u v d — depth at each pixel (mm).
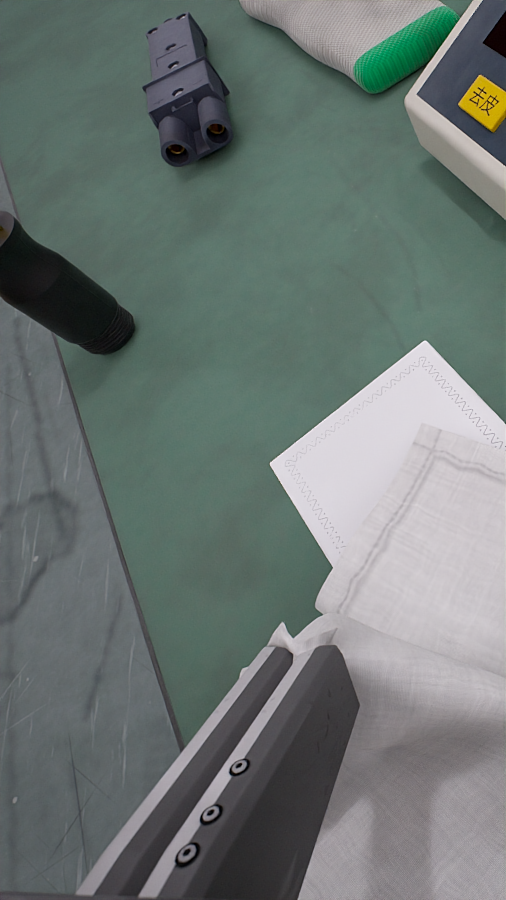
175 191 401
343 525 213
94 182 429
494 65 290
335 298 321
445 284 308
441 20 388
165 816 96
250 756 106
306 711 118
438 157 332
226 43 482
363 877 187
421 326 298
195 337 331
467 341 288
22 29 591
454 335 291
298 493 225
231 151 408
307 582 249
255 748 108
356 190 358
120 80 494
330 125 396
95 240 396
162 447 300
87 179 433
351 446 228
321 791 120
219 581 258
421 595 192
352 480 221
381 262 325
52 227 415
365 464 223
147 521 281
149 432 306
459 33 307
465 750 180
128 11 554
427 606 191
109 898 74
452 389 230
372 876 187
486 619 190
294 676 126
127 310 355
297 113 411
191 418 304
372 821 193
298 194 369
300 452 232
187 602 257
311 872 190
